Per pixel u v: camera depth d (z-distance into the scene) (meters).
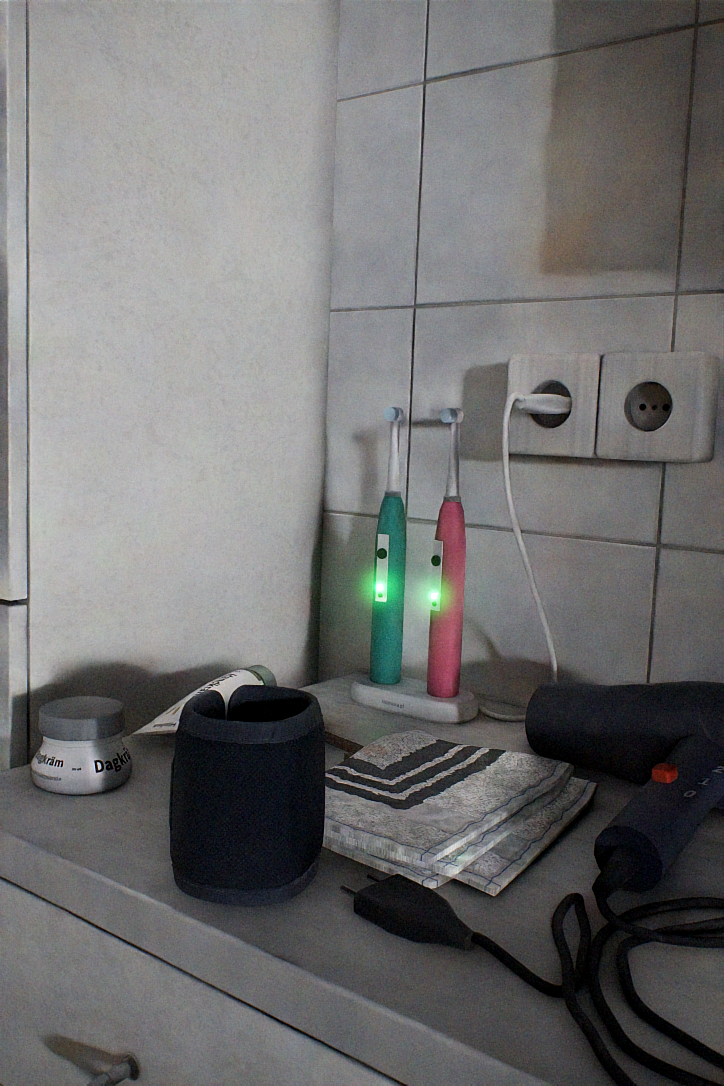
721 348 0.782
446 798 0.634
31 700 0.774
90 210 0.772
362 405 0.996
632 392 0.796
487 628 0.928
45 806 0.634
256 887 0.510
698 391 0.757
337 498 1.024
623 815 0.552
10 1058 0.612
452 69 0.908
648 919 0.516
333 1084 0.451
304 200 0.963
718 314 0.781
